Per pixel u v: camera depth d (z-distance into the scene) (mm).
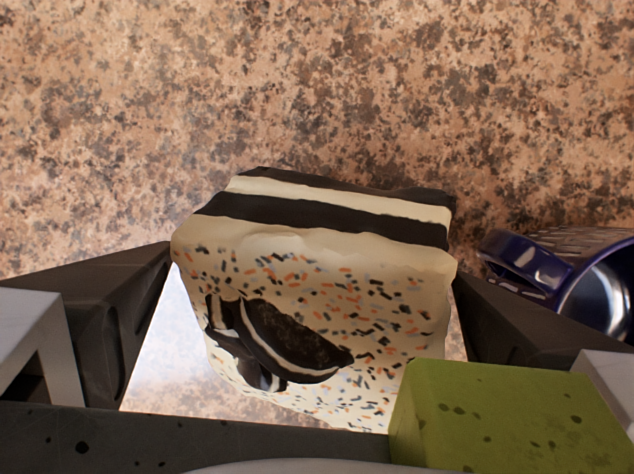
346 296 114
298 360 118
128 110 244
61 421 55
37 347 64
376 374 130
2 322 63
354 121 243
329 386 138
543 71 240
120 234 248
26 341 62
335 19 240
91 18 241
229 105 243
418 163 244
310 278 114
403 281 105
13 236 249
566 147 243
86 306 83
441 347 122
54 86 243
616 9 238
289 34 240
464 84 241
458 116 242
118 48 242
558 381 52
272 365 118
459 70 241
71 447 52
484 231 246
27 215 248
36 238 248
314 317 122
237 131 244
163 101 243
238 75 242
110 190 246
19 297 67
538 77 240
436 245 109
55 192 247
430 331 114
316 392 141
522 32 239
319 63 241
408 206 120
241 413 254
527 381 51
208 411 254
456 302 130
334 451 56
